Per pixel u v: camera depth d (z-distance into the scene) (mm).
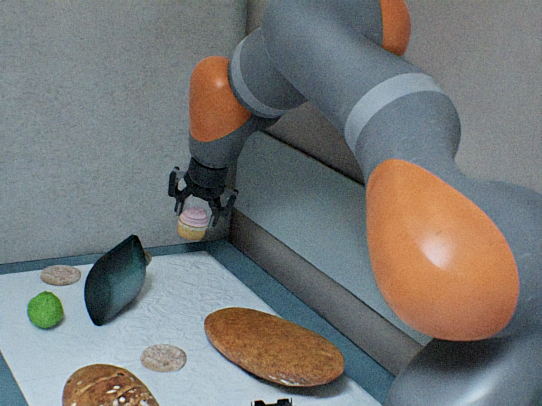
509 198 946
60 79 1745
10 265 1739
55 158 1792
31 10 1678
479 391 993
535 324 965
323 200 1669
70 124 1784
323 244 1681
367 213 1018
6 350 1433
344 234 1616
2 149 1735
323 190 1666
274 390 1390
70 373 1383
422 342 1445
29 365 1395
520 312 933
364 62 1106
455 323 919
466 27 1315
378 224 968
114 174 1866
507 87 1253
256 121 1575
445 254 902
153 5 1789
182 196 1749
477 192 945
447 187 950
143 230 1943
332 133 1645
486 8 1277
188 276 1766
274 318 1481
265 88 1359
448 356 1037
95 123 1809
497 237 911
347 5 1175
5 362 1399
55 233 1845
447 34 1352
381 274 951
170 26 1820
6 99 1708
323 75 1129
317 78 1136
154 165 1904
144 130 1866
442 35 1362
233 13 1880
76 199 1843
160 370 1405
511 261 909
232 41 1900
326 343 1403
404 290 922
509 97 1251
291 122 1771
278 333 1433
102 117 1812
